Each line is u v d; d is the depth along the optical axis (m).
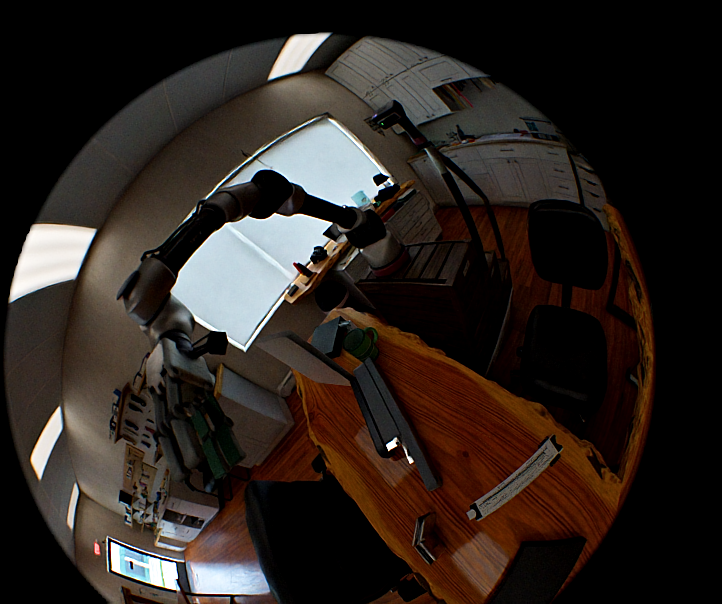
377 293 0.856
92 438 1.350
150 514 2.270
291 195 0.382
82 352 1.068
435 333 0.831
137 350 1.485
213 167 1.083
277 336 0.617
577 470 0.129
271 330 2.086
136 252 1.118
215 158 1.034
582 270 0.250
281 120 1.013
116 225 0.846
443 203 2.097
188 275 1.551
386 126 0.293
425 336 0.926
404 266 0.701
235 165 1.167
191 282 1.594
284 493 0.534
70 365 0.973
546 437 0.227
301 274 2.067
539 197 0.743
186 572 1.995
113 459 1.620
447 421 0.433
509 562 0.132
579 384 0.317
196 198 1.182
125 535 1.556
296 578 0.273
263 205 0.363
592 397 0.252
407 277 0.658
